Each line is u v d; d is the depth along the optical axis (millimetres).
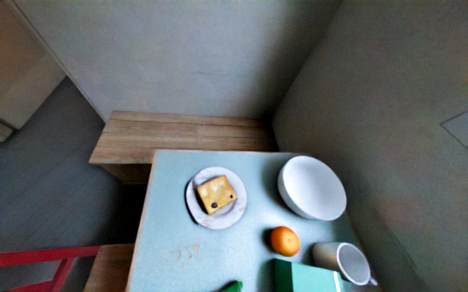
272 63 770
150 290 345
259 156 592
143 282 351
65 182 1109
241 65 771
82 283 841
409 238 378
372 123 466
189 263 381
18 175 1090
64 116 1415
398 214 400
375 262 448
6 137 1223
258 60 753
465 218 300
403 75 397
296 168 562
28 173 1107
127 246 604
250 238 431
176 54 708
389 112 424
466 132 301
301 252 430
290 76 840
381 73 446
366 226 475
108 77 787
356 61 519
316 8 589
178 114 1036
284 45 699
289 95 906
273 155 604
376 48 460
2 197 1005
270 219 468
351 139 529
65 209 1018
